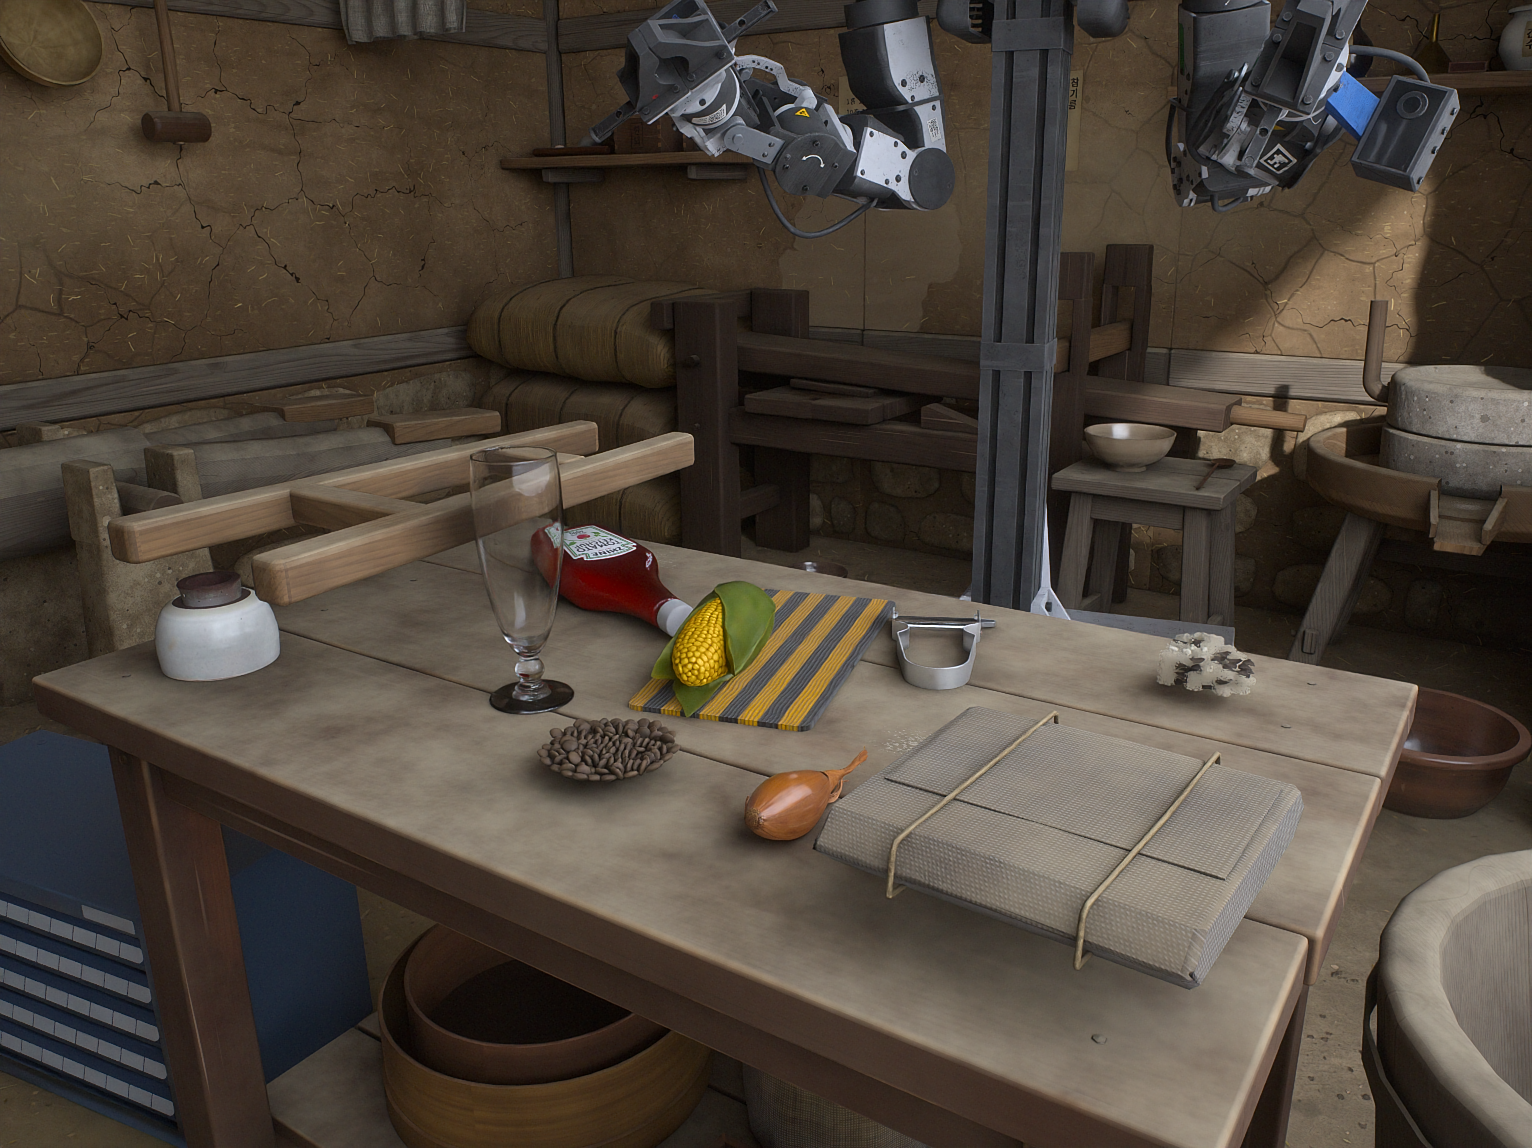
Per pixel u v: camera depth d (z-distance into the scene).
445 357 3.406
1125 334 2.670
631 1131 1.019
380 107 3.113
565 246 3.743
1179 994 0.545
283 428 2.713
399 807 0.720
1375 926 1.611
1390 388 2.171
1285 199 2.593
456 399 3.449
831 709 0.850
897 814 0.564
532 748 0.795
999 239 1.115
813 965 0.569
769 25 3.150
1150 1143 0.466
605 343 3.055
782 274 3.340
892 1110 0.593
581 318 3.093
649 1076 1.021
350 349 3.138
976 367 2.726
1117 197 2.788
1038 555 1.208
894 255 3.138
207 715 0.850
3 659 2.329
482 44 3.346
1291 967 0.563
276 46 2.845
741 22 0.935
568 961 0.705
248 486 2.326
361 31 2.866
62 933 1.228
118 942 1.196
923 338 3.137
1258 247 2.648
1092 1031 0.522
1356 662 2.507
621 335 3.025
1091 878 0.510
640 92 0.921
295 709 0.859
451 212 3.361
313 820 0.744
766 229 3.331
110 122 2.556
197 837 0.964
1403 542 2.427
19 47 2.339
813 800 0.673
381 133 3.128
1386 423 2.200
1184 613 2.105
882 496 3.329
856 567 3.177
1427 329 2.507
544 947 0.714
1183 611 2.105
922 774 0.600
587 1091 0.987
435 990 1.160
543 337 3.160
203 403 2.822
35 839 1.310
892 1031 0.526
